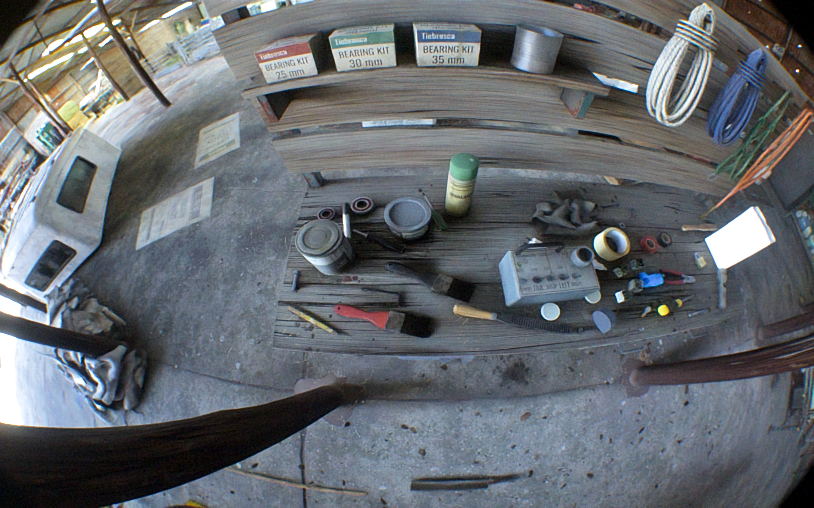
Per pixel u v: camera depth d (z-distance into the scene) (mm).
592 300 627
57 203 1347
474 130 592
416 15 318
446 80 460
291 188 1962
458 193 663
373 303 675
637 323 596
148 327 1515
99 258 1851
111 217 2094
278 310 678
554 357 1336
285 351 1436
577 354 1328
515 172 1915
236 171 2120
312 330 651
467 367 1355
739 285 1347
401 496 1033
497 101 502
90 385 1126
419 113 550
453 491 1032
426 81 465
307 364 1403
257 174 2071
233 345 1452
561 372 1294
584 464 1014
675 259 667
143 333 1494
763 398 801
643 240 685
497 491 1008
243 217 1876
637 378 1142
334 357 1414
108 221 2074
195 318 1540
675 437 953
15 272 998
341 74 366
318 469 1117
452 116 555
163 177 2244
